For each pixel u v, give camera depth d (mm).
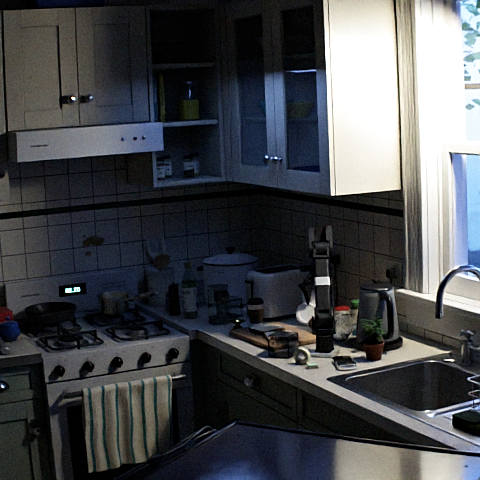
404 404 3265
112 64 3942
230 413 3802
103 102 3944
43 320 3973
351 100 3476
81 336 3838
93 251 4317
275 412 3439
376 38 3496
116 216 4348
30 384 3655
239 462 2078
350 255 3999
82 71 3880
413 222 3567
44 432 3691
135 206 4384
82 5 3905
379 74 3518
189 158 4206
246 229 4648
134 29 3958
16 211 4138
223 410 3839
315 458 2083
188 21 4359
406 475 1958
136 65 3981
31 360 3607
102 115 3940
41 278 4221
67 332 3847
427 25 3428
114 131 3825
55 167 4195
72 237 4266
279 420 3418
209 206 4549
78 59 3866
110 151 3827
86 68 3886
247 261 4253
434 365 3291
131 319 4214
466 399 3153
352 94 3475
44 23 3783
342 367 3240
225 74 4123
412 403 3280
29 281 4143
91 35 3878
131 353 3786
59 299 4209
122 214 4360
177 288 4158
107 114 3949
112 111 3958
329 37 3411
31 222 4173
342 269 4053
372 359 3341
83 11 3850
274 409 3444
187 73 4411
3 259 4134
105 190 4311
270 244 4611
